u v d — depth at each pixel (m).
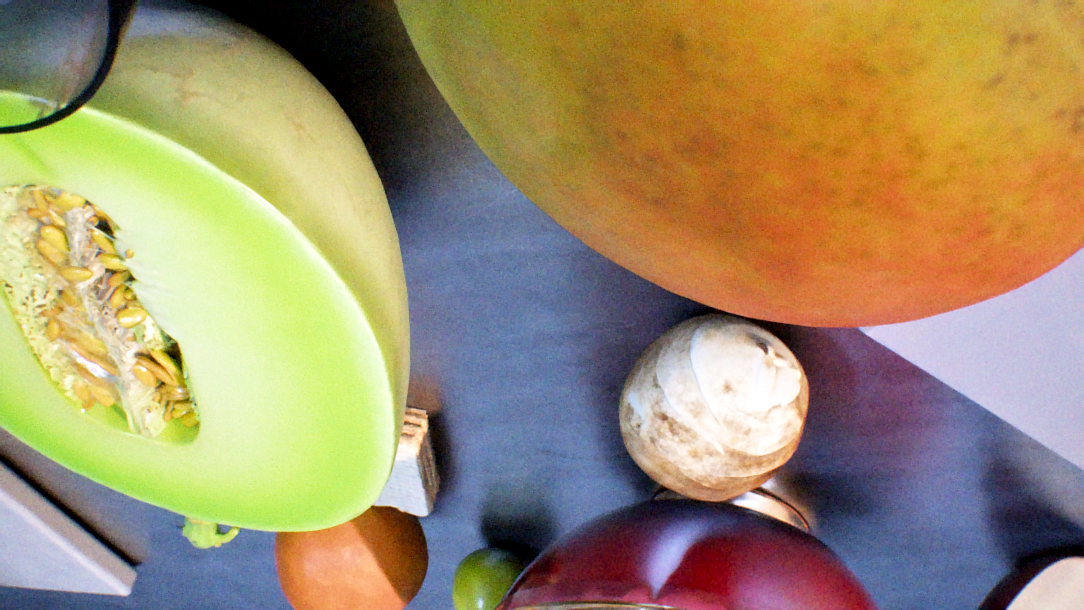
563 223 0.203
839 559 0.433
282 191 0.280
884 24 0.147
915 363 0.366
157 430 0.379
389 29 0.334
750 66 0.154
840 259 0.175
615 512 0.443
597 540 0.427
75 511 0.647
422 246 0.402
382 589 0.511
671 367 0.367
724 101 0.159
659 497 0.474
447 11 0.176
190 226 0.289
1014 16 0.146
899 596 0.498
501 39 0.170
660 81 0.160
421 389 0.466
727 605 0.395
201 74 0.280
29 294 0.336
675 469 0.374
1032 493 0.422
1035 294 0.331
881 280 0.179
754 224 0.174
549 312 0.412
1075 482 0.411
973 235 0.169
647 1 0.153
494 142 0.194
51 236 0.314
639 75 0.161
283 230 0.281
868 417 0.412
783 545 0.419
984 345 0.352
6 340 0.355
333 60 0.348
